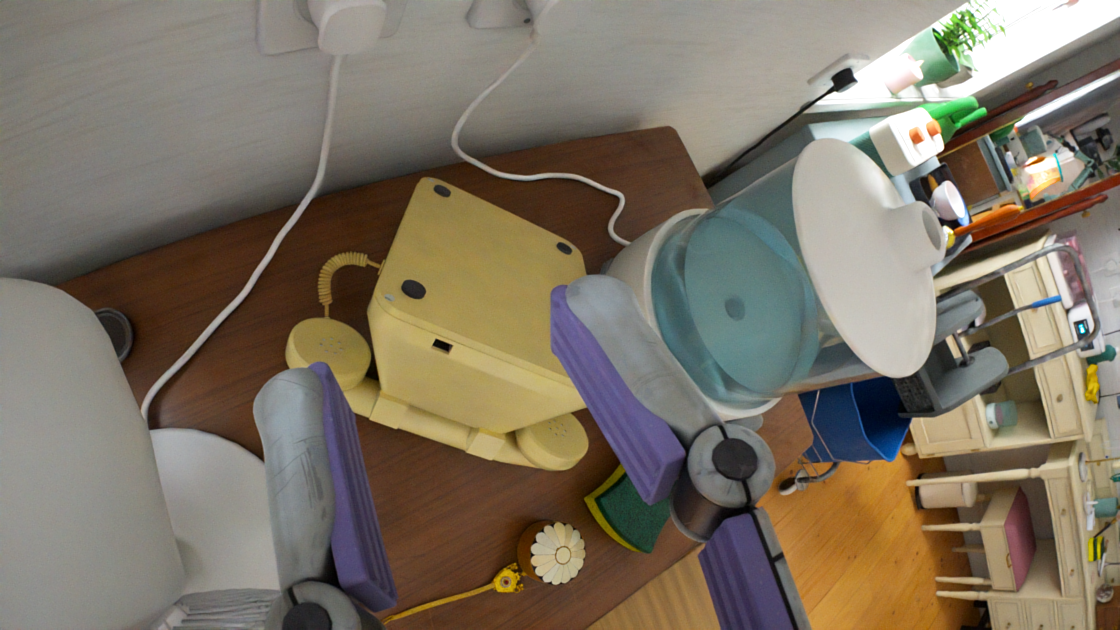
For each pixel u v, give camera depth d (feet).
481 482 1.357
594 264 1.668
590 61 1.408
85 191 0.855
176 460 0.975
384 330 0.928
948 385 4.629
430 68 1.126
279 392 0.242
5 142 0.601
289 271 1.241
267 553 1.017
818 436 4.977
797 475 5.411
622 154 1.831
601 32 1.271
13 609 0.240
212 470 1.007
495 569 1.321
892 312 0.962
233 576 0.949
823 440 4.951
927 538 7.004
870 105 3.141
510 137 1.707
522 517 1.386
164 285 1.088
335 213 1.325
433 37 1.017
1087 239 4.957
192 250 1.134
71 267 1.057
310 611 0.178
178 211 1.140
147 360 1.040
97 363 0.387
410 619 1.194
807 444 1.961
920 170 3.624
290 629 0.173
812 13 1.562
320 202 1.311
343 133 1.220
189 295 1.114
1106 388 5.209
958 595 6.567
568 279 1.346
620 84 1.638
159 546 0.392
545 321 1.137
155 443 0.971
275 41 0.768
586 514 1.472
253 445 1.121
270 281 1.214
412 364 1.011
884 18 1.788
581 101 1.654
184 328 1.095
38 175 0.723
